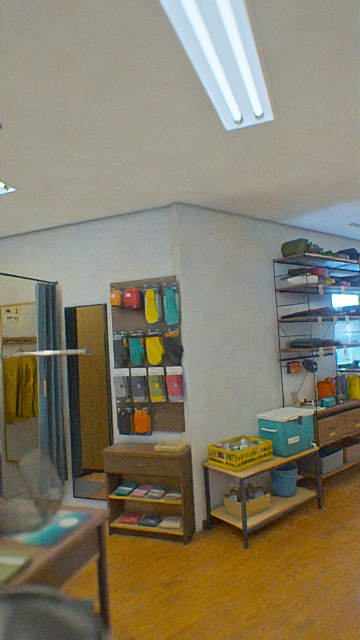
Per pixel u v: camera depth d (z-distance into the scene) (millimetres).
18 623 685
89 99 1710
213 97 1768
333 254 3771
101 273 3332
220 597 2167
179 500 2809
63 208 3046
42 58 1444
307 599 2101
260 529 2919
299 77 1643
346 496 3403
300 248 3513
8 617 702
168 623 1986
